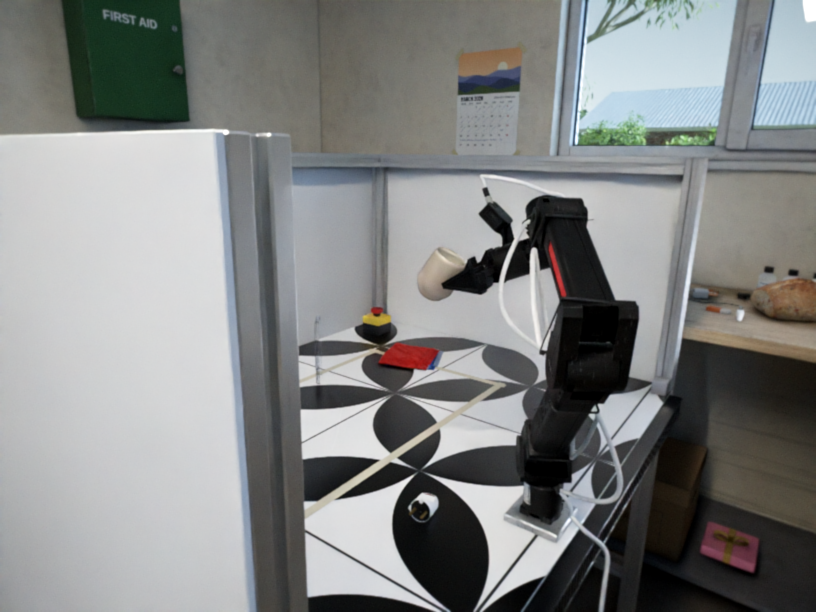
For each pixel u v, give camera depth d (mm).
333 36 2757
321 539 831
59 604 523
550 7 2096
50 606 543
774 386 1895
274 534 328
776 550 1760
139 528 375
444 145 2495
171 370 306
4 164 390
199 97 2349
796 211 1761
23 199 383
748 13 1778
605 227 1436
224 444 288
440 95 2457
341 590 734
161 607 380
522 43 2188
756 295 1607
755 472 1984
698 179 1252
